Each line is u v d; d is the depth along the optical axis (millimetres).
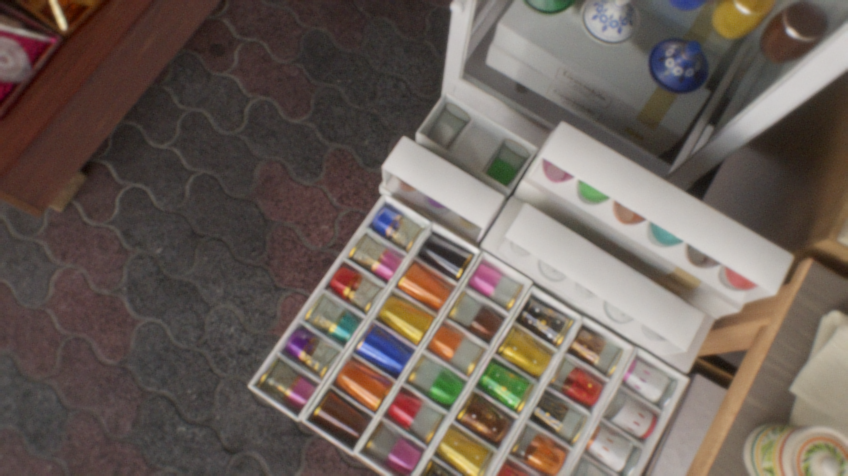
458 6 1026
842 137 946
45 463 1334
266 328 1419
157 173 1494
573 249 873
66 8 1213
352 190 1501
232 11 1603
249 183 1497
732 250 812
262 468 1349
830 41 718
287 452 1356
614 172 831
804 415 757
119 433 1353
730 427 757
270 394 941
